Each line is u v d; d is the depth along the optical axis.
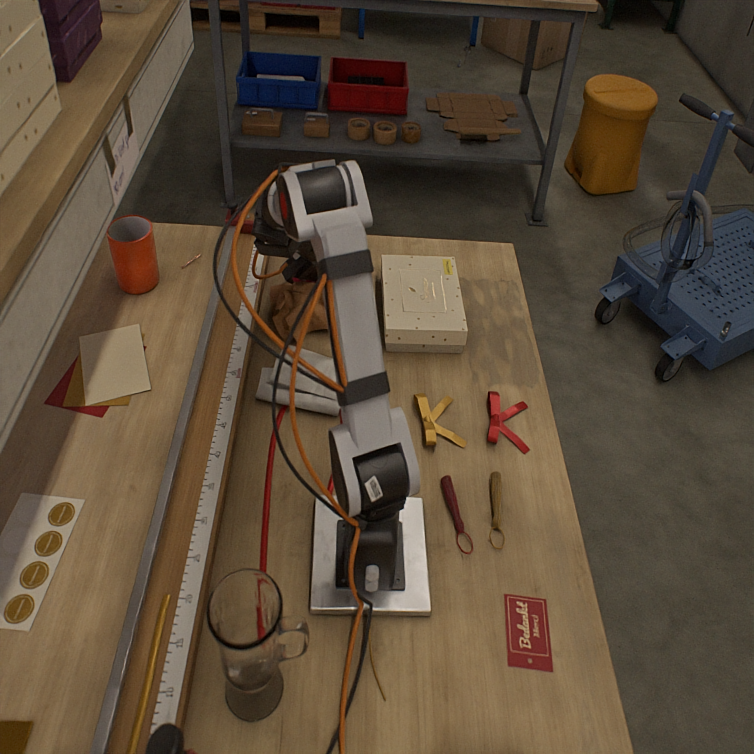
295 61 3.434
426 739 0.734
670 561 2.006
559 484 0.978
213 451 0.955
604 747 0.739
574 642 0.818
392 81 3.490
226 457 0.950
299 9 4.540
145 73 0.879
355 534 0.777
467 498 0.952
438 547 0.896
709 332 2.430
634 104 3.173
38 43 0.654
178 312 1.184
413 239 1.378
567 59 2.775
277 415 1.035
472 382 1.109
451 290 1.193
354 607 0.818
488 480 0.976
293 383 0.714
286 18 4.855
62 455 0.962
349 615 0.825
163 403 1.039
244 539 0.887
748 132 2.071
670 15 5.065
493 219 3.215
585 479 2.195
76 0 0.761
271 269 1.283
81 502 0.910
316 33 4.629
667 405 2.444
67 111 0.714
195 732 0.725
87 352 1.102
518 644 0.812
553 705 0.766
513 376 1.124
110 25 0.882
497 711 0.758
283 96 3.256
